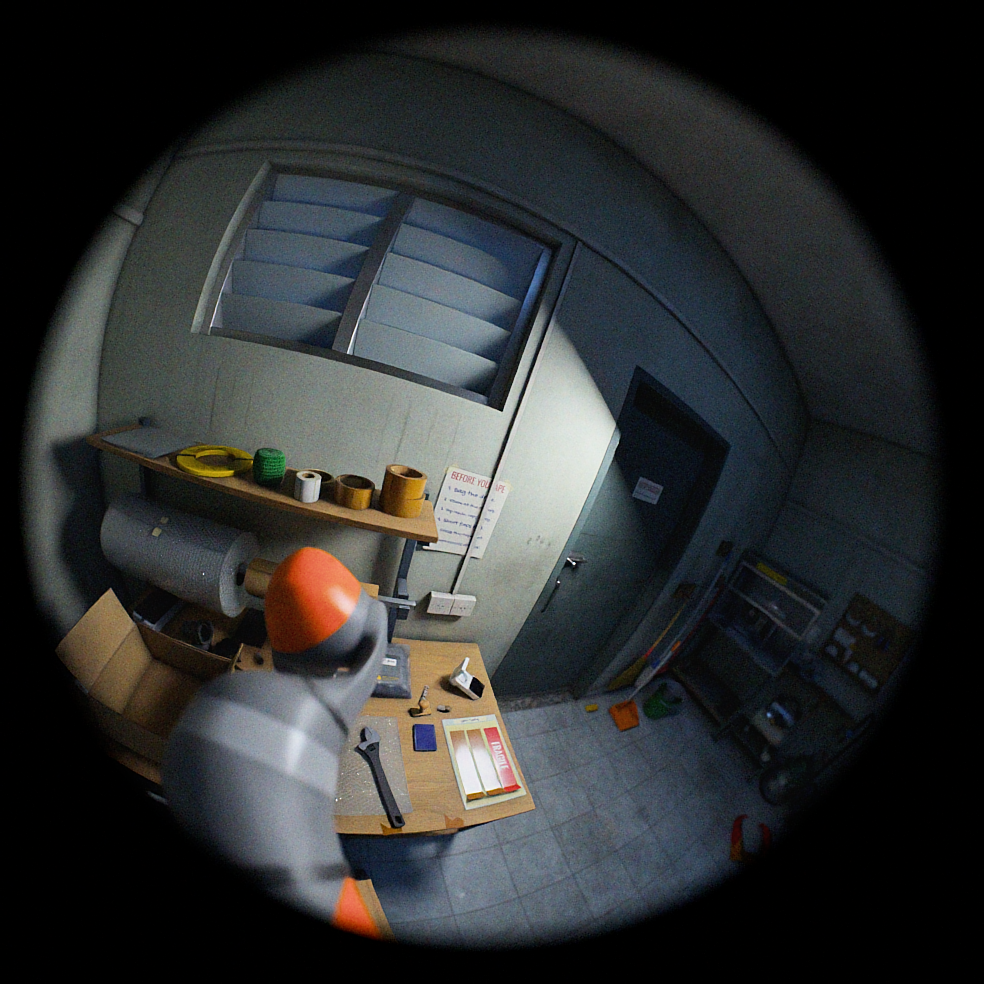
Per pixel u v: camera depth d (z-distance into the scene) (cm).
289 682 14.8
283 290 55.5
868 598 73.4
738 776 81.7
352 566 81.5
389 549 82.9
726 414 106.5
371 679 22.8
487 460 81.6
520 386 76.5
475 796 44.1
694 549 134.6
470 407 75.0
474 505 85.2
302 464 67.3
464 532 87.4
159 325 38.1
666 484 121.8
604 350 79.1
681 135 31.6
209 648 50.6
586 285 70.1
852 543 100.1
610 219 62.6
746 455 124.0
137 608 39.5
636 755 116.6
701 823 55.7
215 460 47.6
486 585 97.9
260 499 44.5
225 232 36.2
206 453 47.3
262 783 6.8
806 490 152.2
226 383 53.0
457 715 70.5
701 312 83.5
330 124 29.8
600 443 90.3
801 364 106.7
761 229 49.4
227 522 64.8
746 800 59.0
